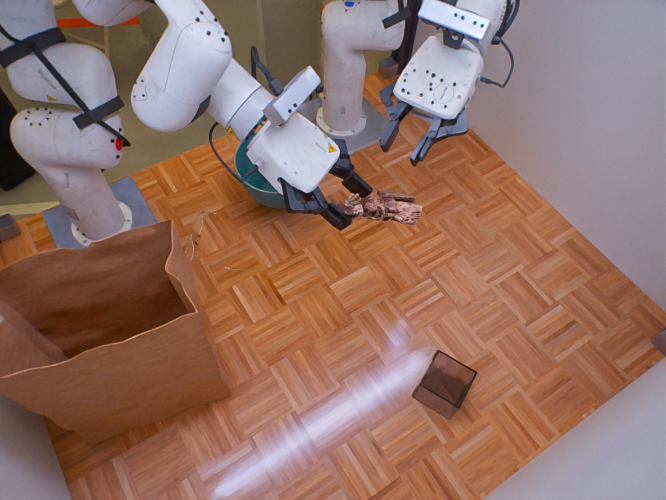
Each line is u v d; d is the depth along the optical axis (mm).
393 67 1402
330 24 1054
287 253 1123
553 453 777
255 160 686
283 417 941
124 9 636
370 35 1061
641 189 993
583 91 1004
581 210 1143
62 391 694
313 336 1024
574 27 959
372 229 1163
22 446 779
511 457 918
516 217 1193
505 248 1147
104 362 671
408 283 1094
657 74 870
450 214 1191
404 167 1261
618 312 1074
